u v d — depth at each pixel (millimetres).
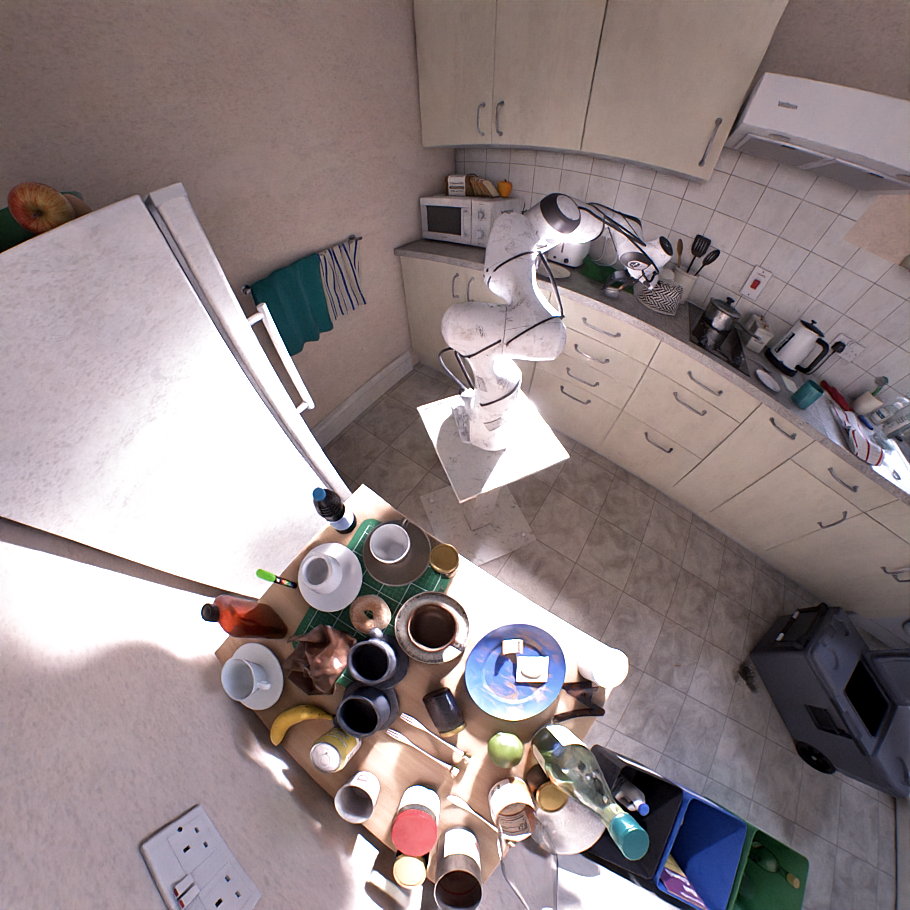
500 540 1346
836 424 586
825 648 560
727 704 763
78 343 210
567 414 1490
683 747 703
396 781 333
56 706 133
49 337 176
